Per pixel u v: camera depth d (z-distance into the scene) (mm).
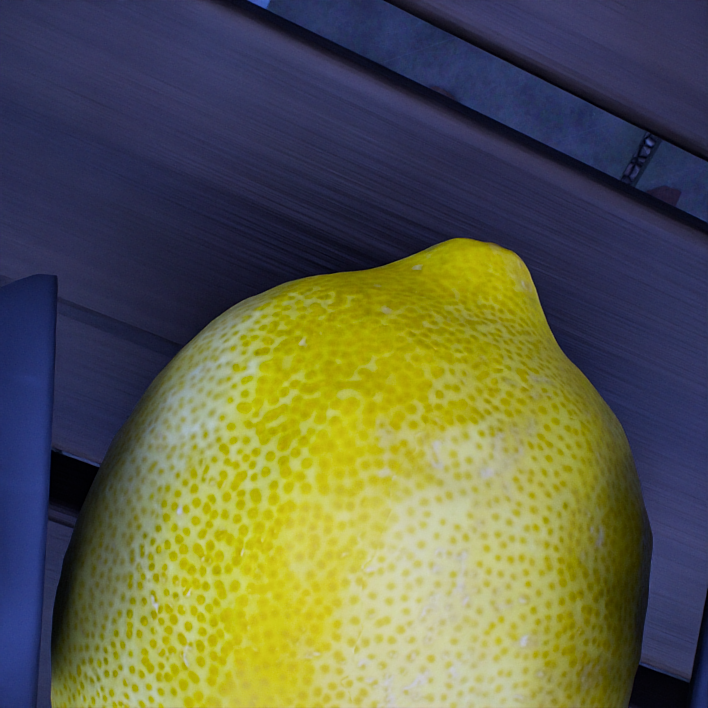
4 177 123
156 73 119
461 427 89
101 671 92
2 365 80
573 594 89
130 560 91
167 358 133
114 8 116
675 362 138
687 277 133
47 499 77
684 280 133
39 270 128
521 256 131
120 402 135
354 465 86
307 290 101
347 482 85
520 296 106
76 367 133
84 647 94
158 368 134
